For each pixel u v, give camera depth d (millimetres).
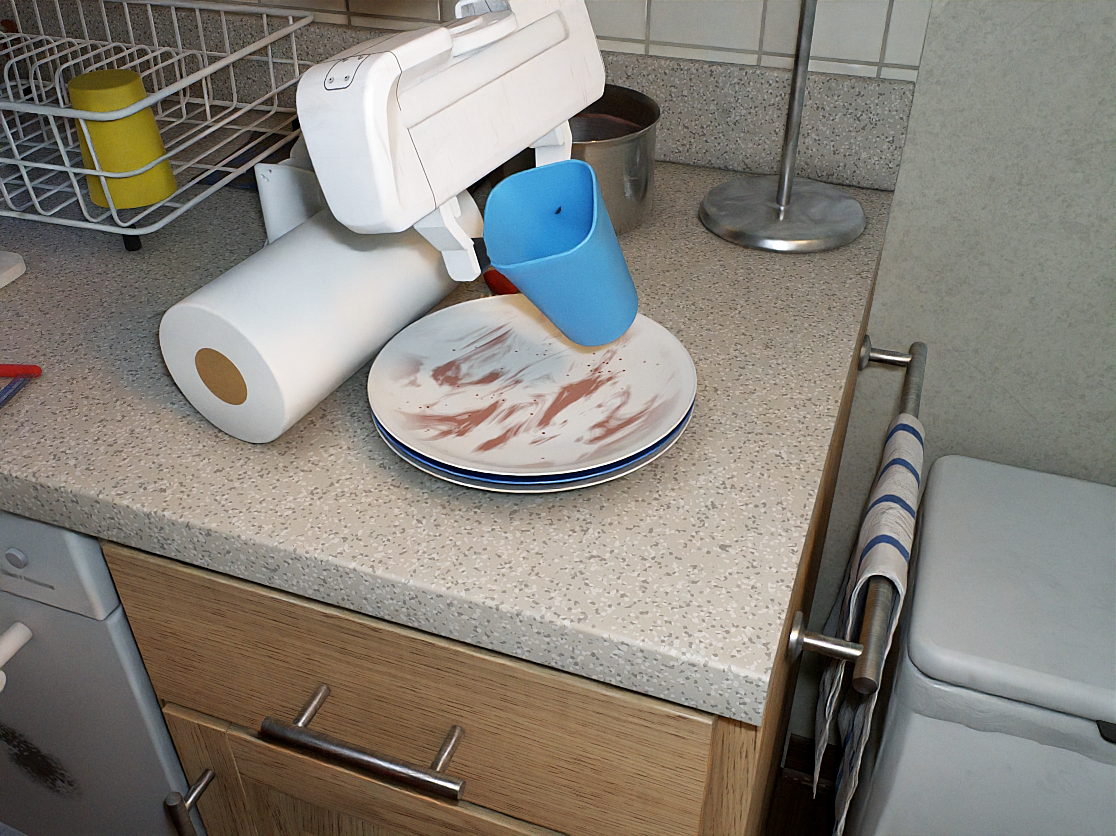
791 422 659
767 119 957
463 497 600
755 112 957
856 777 818
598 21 982
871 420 1123
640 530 576
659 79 971
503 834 686
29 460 632
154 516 594
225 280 610
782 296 794
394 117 444
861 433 1137
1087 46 850
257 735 740
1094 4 831
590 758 602
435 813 702
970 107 908
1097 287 957
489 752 636
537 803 650
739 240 863
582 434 618
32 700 855
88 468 625
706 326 758
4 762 952
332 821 775
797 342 739
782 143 964
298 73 1057
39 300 797
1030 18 853
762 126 962
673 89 972
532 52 525
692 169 1003
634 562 555
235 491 606
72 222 857
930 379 1071
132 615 696
